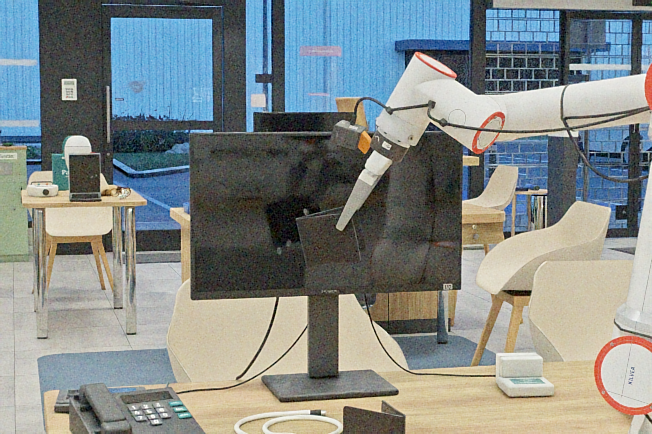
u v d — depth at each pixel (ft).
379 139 6.819
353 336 11.180
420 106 6.638
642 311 5.888
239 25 34.492
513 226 35.385
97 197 22.016
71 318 24.016
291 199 7.540
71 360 20.142
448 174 7.780
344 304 11.228
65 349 21.031
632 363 5.885
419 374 8.128
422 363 19.927
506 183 23.932
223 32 34.497
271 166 7.491
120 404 6.689
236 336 10.951
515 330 17.956
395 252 7.738
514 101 6.742
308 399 7.427
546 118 6.625
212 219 7.429
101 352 20.780
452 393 7.637
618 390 5.935
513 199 35.352
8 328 22.965
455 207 7.811
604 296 12.073
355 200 6.806
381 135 6.813
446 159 7.768
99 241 26.267
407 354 20.631
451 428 6.822
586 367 8.387
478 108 6.519
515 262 19.319
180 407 6.706
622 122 6.452
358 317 11.170
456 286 7.863
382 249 7.715
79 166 21.930
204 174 7.393
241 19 34.491
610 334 12.042
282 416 7.077
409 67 6.725
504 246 19.366
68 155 21.869
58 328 22.965
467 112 6.520
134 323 22.323
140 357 20.377
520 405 7.339
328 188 7.593
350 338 11.188
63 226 26.975
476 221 19.747
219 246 7.454
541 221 34.456
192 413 7.144
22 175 32.162
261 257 7.526
